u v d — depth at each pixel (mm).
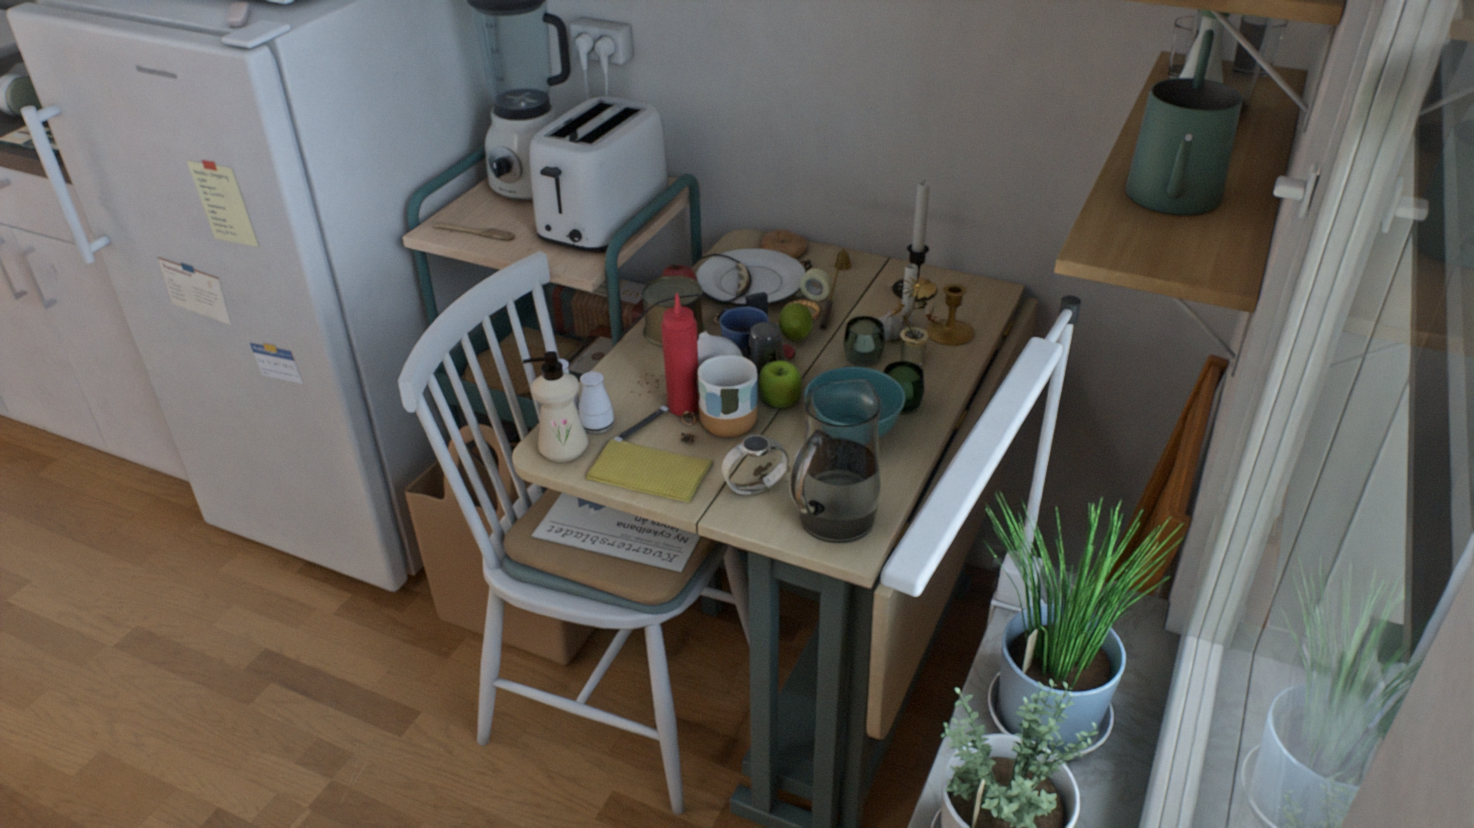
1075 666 1205
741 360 1777
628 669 2373
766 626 1766
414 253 2224
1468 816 185
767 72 2144
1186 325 2067
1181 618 1352
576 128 2110
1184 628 1284
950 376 1898
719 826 2082
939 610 1936
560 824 2090
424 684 2351
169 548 2681
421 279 2253
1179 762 1084
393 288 2239
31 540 2710
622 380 1906
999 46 1933
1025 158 2022
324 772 2186
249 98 1838
